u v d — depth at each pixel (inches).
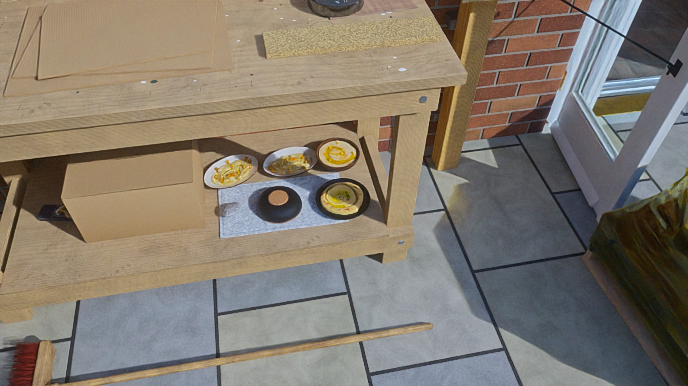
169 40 53.58
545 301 74.54
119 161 66.36
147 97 48.87
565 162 92.89
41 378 63.13
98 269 66.10
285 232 70.42
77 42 53.06
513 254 79.73
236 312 72.57
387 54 54.10
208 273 68.90
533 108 93.20
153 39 53.65
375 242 71.23
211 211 72.56
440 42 55.73
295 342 69.78
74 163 65.99
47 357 65.09
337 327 71.30
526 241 81.38
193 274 68.42
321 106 52.53
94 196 63.04
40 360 64.57
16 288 64.11
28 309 70.59
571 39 83.48
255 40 55.35
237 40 55.29
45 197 73.68
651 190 88.87
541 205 86.26
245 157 78.05
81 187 63.39
